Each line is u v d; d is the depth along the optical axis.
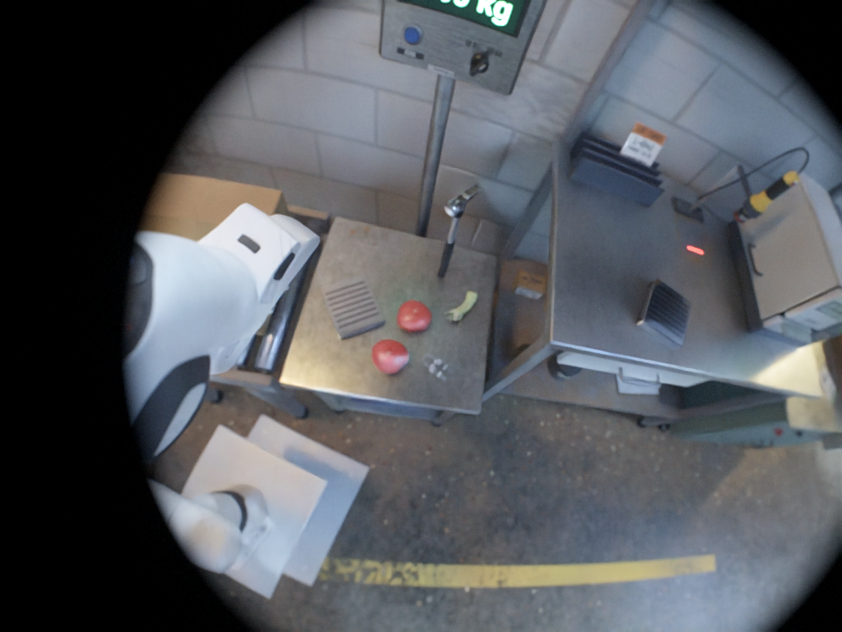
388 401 0.836
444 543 1.299
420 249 1.000
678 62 0.749
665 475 1.722
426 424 1.431
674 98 0.840
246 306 0.262
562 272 0.783
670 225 0.977
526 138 1.009
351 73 0.832
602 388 1.419
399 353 0.827
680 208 1.005
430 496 1.342
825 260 0.736
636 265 0.870
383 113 0.948
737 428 1.310
